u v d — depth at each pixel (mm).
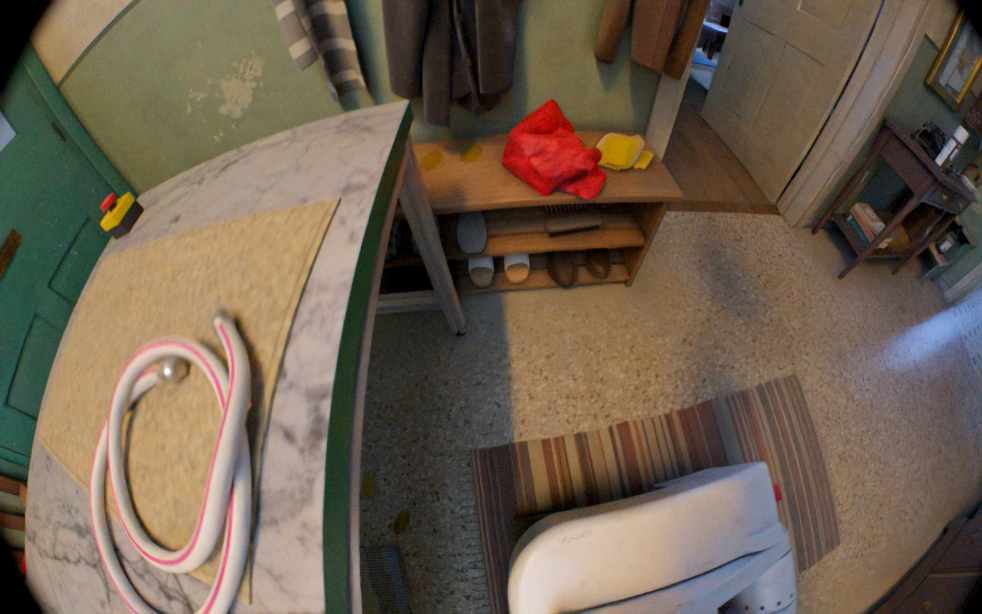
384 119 397
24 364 261
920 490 541
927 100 439
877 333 940
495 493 803
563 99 789
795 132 1041
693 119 1786
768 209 1331
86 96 330
